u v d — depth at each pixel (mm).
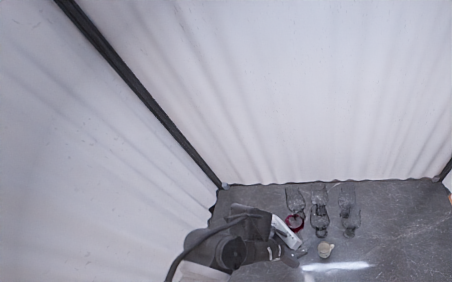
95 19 396
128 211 483
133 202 489
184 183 676
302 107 585
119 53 446
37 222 330
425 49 473
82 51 402
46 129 347
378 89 549
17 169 311
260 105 570
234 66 479
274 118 614
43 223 336
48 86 345
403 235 766
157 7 387
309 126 646
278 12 403
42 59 347
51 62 357
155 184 555
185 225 664
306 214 808
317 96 560
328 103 576
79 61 390
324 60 481
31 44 333
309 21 420
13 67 310
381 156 779
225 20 406
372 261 712
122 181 471
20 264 301
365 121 641
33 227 325
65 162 365
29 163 326
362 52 475
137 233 493
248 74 497
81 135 389
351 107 593
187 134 643
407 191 876
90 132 409
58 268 343
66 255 360
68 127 371
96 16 393
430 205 840
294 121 622
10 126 302
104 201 433
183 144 645
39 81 336
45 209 333
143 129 520
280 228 320
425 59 493
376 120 639
